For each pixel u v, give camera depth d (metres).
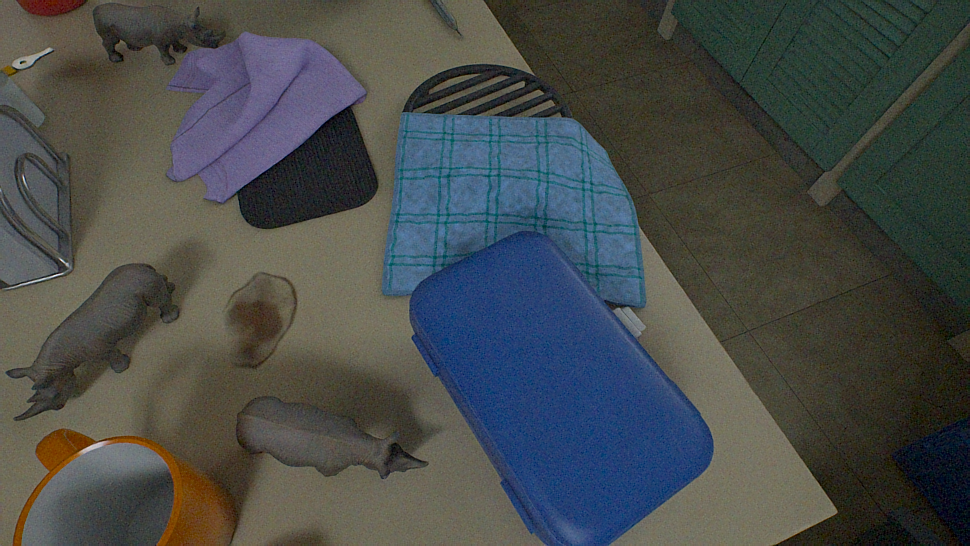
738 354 1.236
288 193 0.496
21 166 0.431
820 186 1.454
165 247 0.466
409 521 0.359
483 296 0.365
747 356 1.235
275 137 0.517
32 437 0.380
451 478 0.374
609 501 0.299
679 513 0.367
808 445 1.133
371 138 0.542
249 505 0.361
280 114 0.529
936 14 1.075
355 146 0.530
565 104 0.551
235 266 0.458
